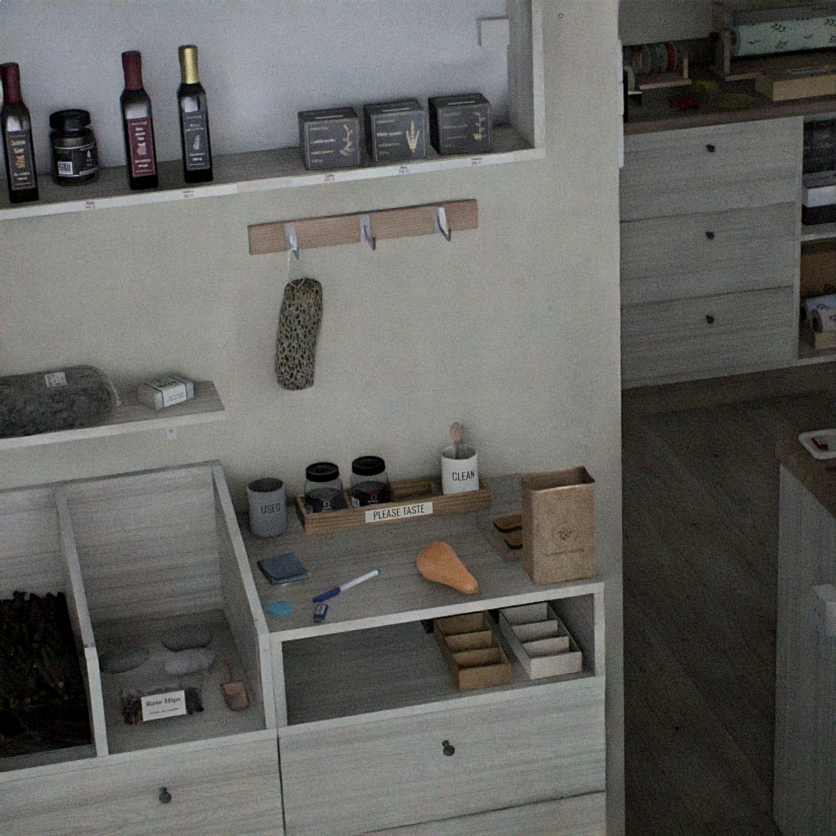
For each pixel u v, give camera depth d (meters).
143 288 3.913
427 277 4.030
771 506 6.179
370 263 3.995
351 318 4.025
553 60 3.937
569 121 3.985
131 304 3.919
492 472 4.204
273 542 3.994
